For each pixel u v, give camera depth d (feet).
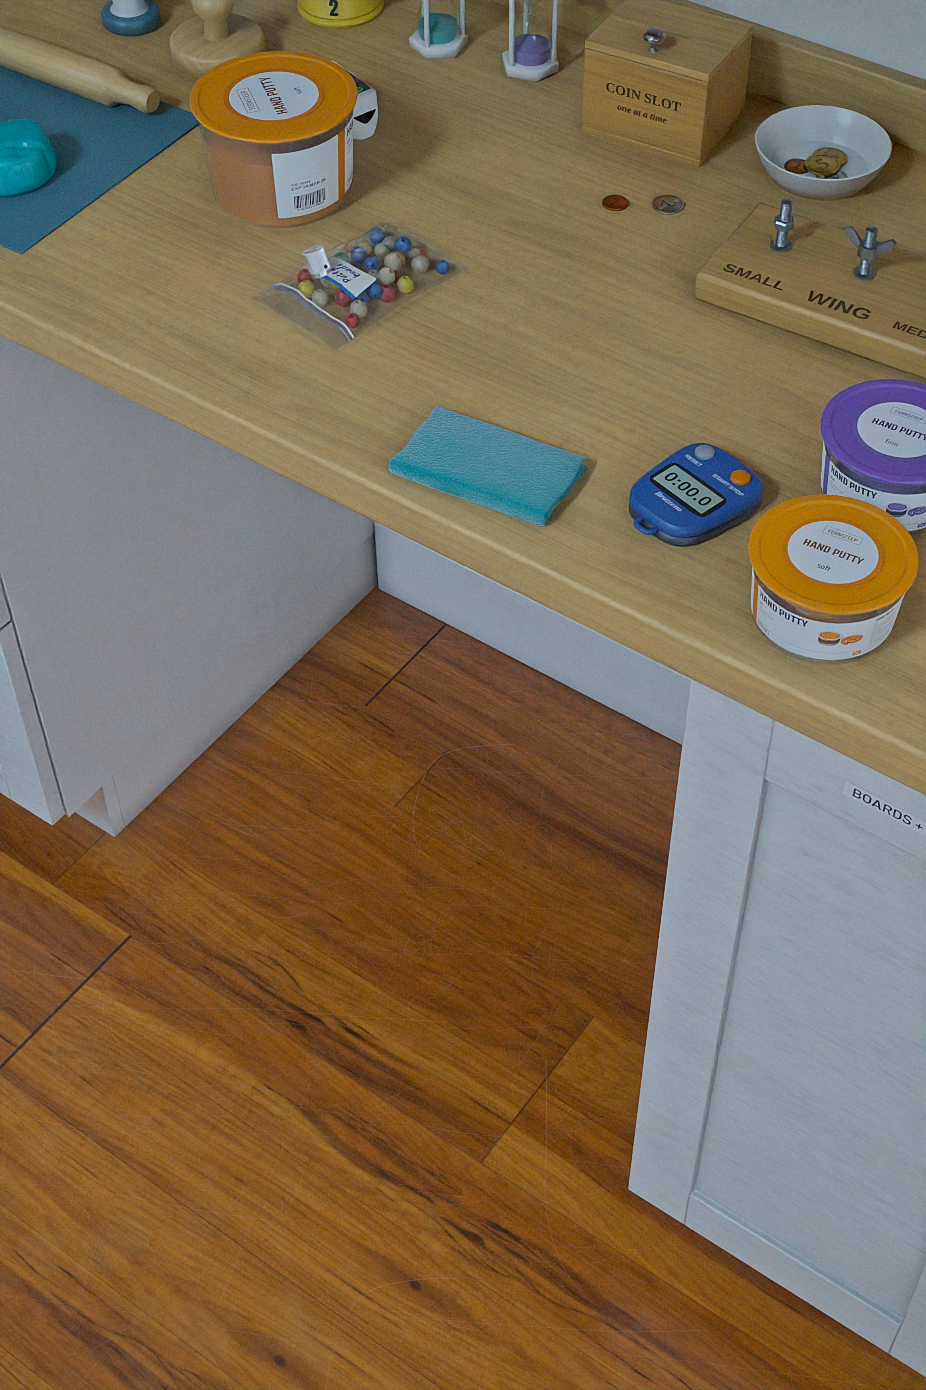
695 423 3.947
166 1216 5.579
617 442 3.909
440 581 7.021
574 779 6.671
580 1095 5.834
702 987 4.351
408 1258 5.485
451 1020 6.017
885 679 3.463
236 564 6.377
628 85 4.523
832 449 3.632
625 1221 5.556
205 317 4.202
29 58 4.790
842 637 3.414
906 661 3.492
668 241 4.378
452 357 4.100
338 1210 5.587
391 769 6.708
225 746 6.786
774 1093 4.503
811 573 3.410
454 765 6.718
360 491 3.863
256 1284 5.436
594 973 6.131
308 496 6.576
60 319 4.202
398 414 3.974
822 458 3.742
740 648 3.518
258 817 6.570
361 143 4.663
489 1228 5.545
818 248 4.222
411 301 4.234
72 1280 5.449
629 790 6.635
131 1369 5.274
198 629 6.358
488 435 3.861
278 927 6.261
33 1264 5.483
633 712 6.815
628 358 4.092
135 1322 5.364
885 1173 4.430
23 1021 6.029
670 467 3.773
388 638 7.134
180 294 4.259
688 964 4.324
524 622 6.867
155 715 6.373
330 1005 6.059
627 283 4.272
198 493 5.996
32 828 6.546
